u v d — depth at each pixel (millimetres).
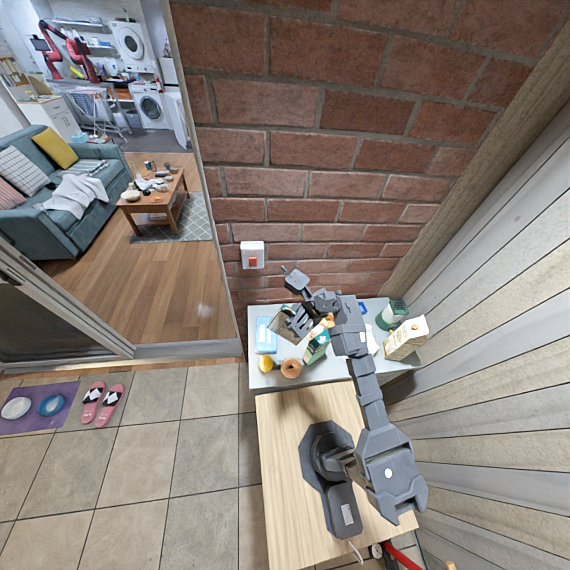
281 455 677
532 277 577
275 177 556
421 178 607
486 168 603
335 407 785
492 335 693
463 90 448
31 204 1999
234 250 739
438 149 548
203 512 1092
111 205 2624
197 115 427
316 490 628
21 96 2960
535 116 503
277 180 564
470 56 403
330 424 740
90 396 1322
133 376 1495
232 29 340
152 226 2602
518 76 436
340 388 832
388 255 865
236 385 1530
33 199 2057
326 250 802
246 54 366
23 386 1374
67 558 939
